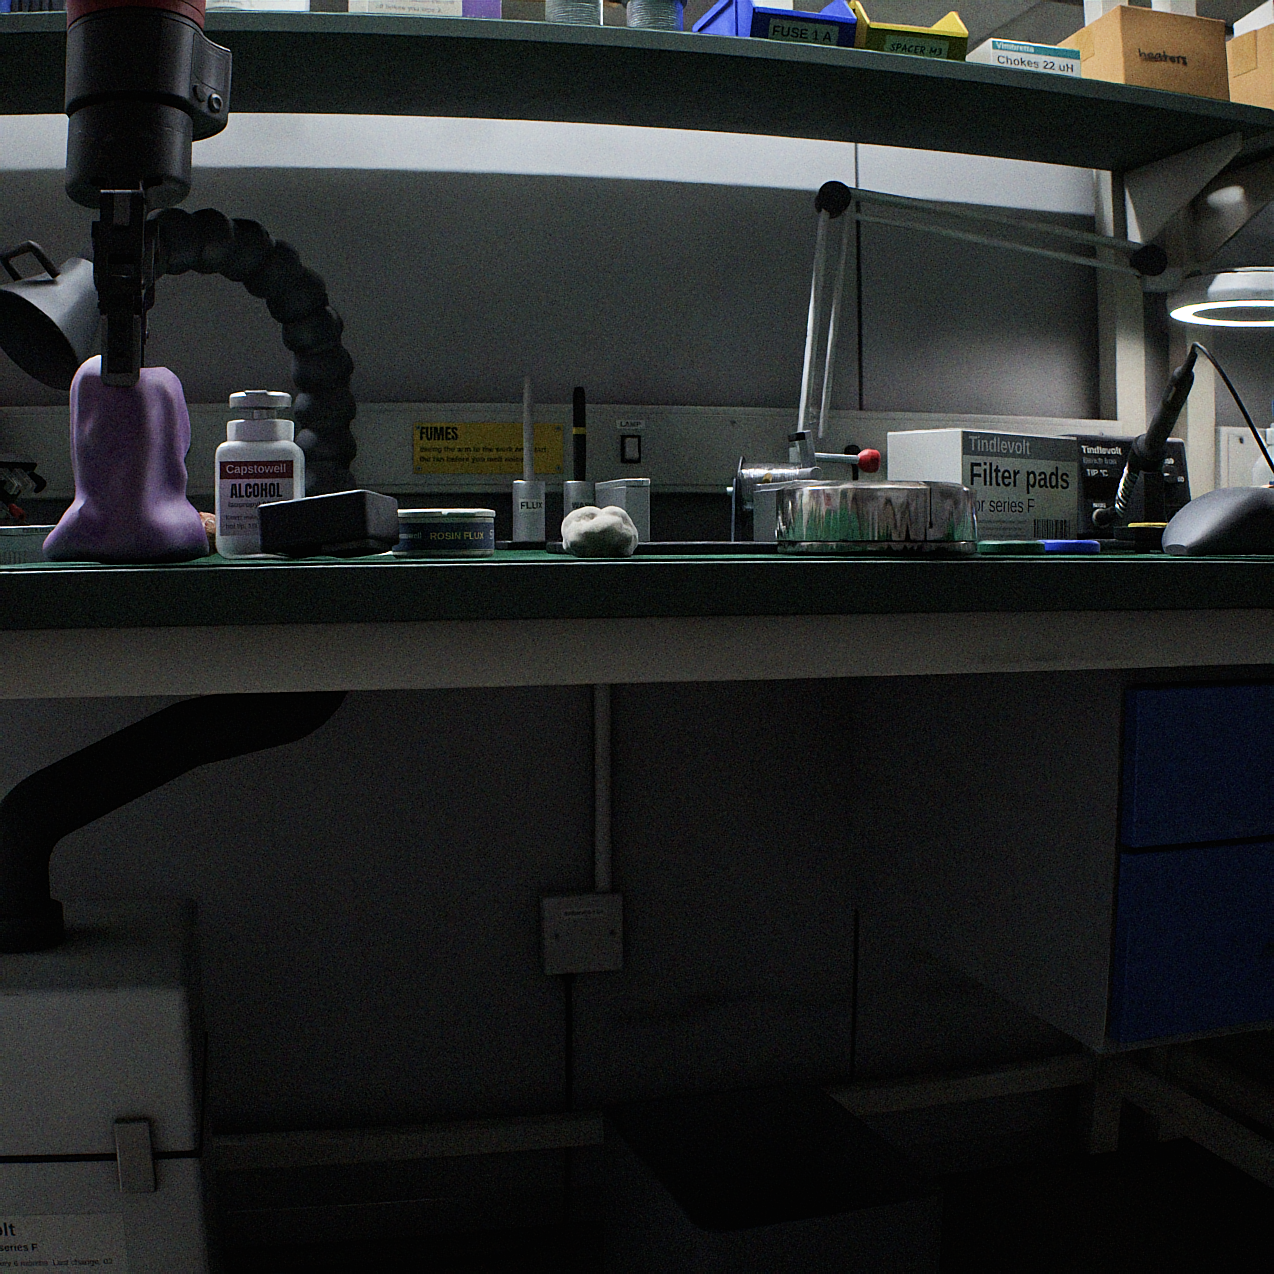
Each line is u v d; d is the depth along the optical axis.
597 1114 1.634
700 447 1.575
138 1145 1.110
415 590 0.822
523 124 1.586
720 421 1.578
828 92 1.410
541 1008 1.659
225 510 0.935
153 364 1.514
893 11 6.118
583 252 1.611
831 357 1.526
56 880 1.526
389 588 0.819
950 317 1.716
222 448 0.934
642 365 1.635
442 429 1.510
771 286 1.663
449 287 1.581
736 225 1.649
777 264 1.663
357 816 1.597
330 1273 1.545
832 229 1.675
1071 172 1.742
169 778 1.316
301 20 1.213
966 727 1.223
